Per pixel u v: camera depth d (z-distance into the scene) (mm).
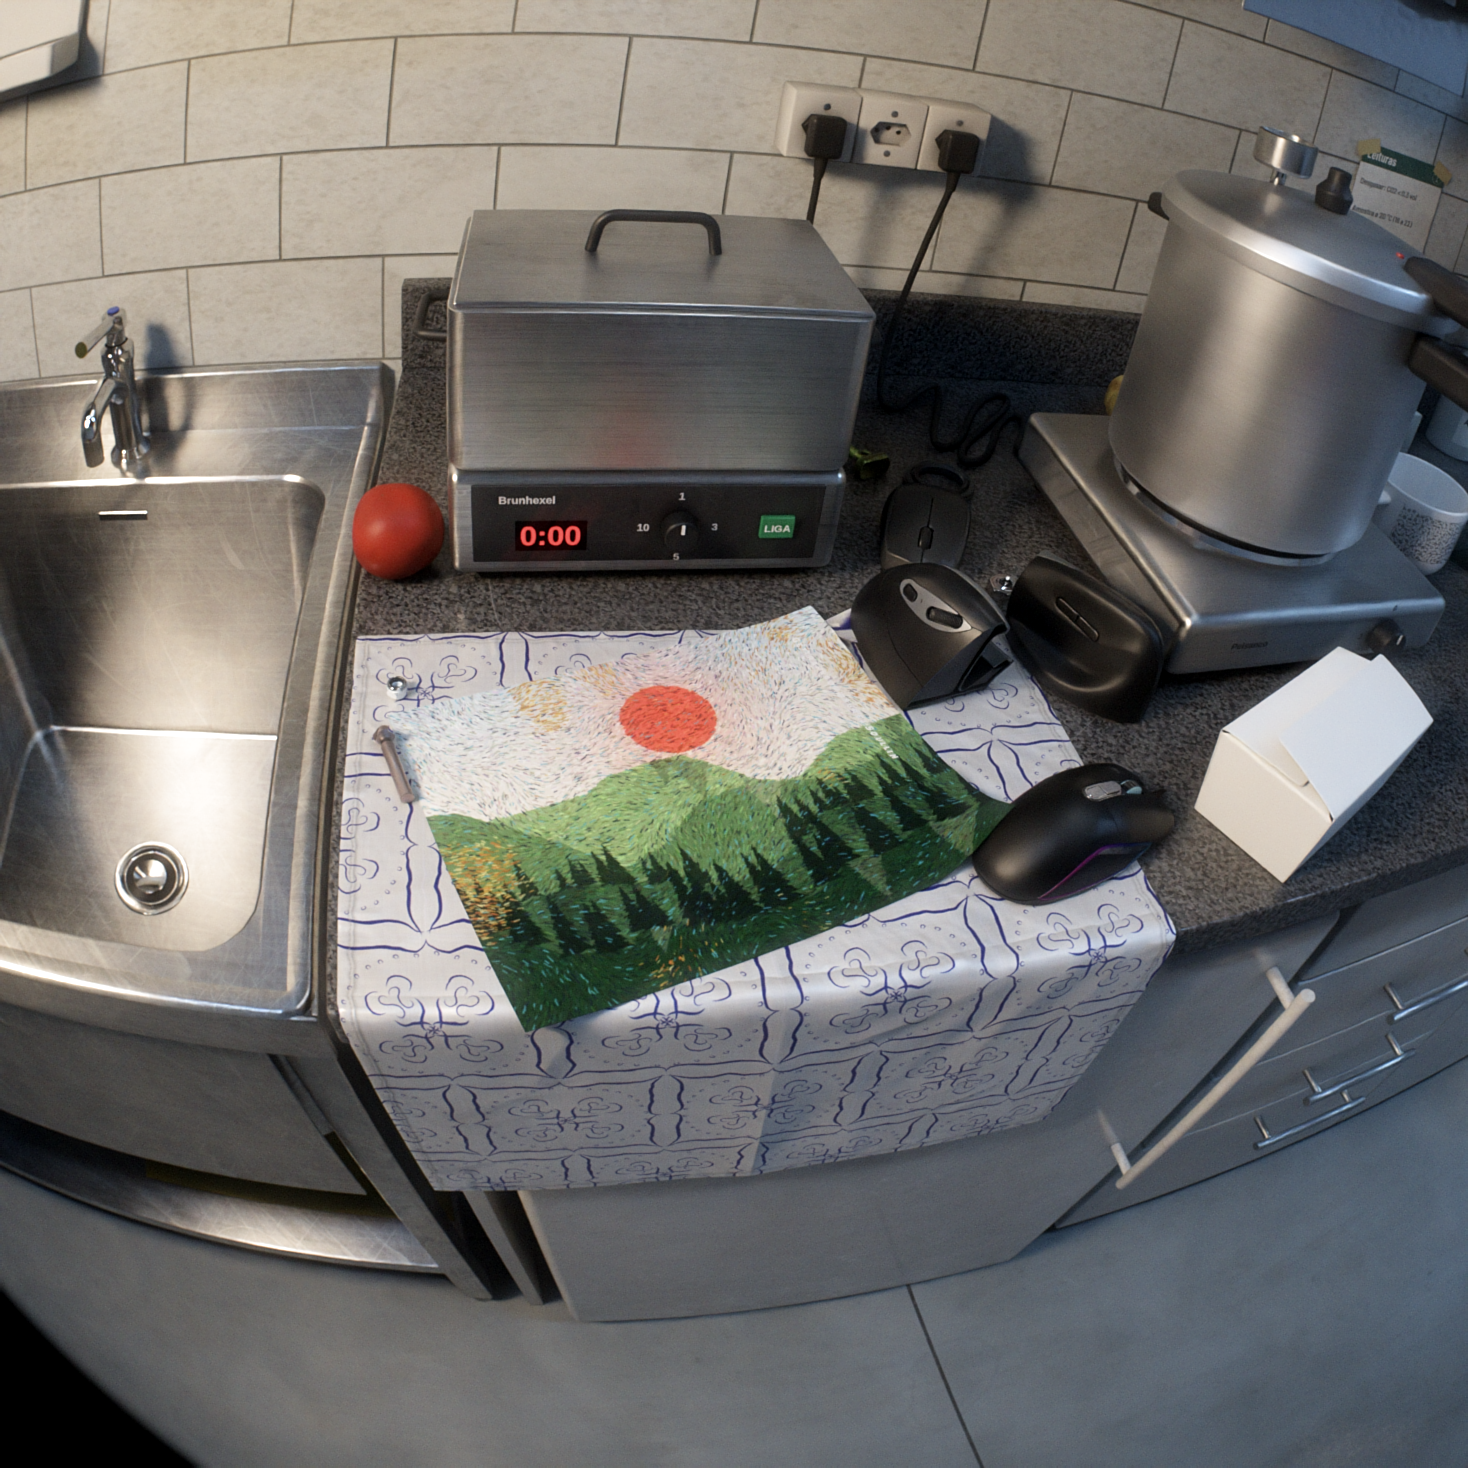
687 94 824
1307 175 697
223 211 745
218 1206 730
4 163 612
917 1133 594
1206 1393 888
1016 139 926
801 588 713
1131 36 887
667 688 608
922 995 472
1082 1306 1028
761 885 503
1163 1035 647
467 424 583
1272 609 680
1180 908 532
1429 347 614
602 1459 729
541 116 798
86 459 679
